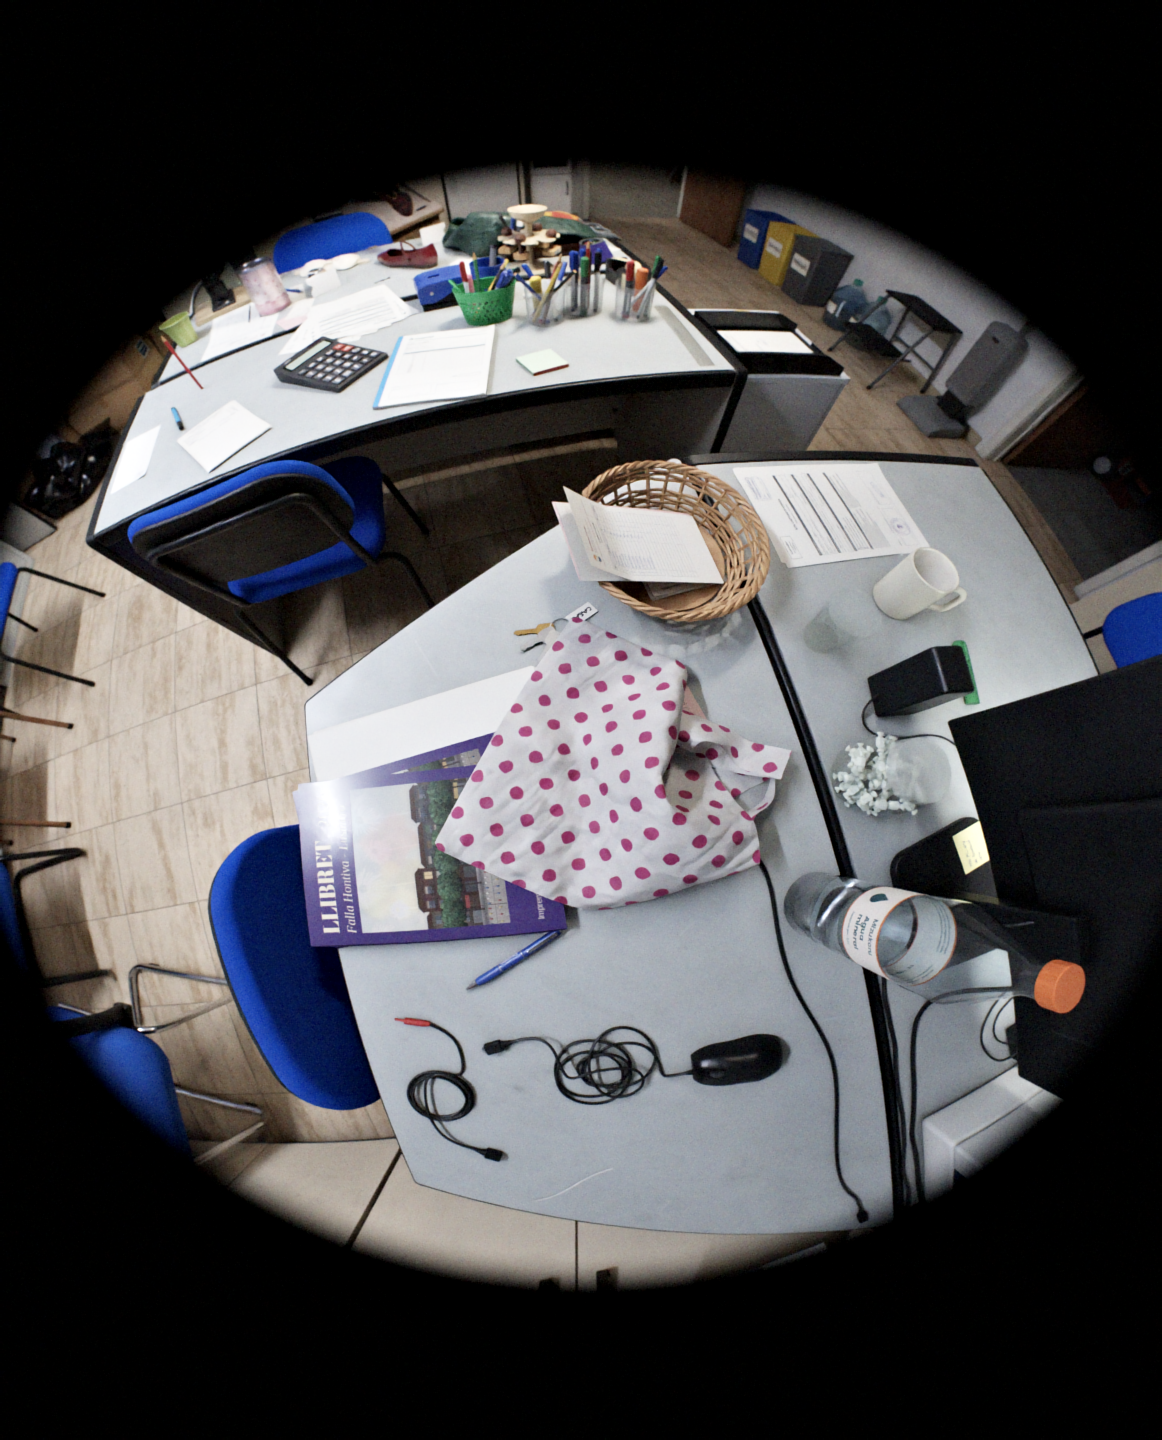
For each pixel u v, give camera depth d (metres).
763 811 0.493
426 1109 0.384
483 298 0.654
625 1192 0.368
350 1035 0.453
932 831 0.491
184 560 0.656
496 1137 0.386
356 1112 0.953
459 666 0.526
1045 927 0.288
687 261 2.130
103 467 1.485
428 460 1.257
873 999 0.441
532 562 0.566
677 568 0.531
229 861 0.429
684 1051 0.421
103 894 1.063
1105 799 0.253
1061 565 1.547
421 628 0.537
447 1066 0.408
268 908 0.450
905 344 1.707
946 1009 0.431
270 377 0.684
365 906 0.436
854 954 0.326
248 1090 0.940
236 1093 0.932
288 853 0.513
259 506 0.592
